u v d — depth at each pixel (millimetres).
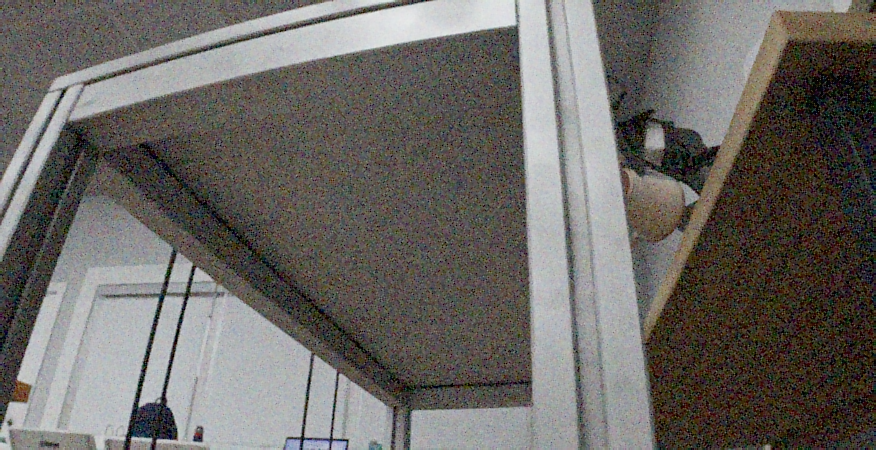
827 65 305
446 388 1018
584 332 202
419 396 1021
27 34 2710
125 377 3430
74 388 3435
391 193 482
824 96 306
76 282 3794
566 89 258
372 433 3128
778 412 1146
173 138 411
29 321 301
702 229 479
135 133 349
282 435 3177
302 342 715
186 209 468
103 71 350
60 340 3572
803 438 1315
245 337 3503
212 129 404
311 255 583
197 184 467
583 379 194
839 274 552
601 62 253
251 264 567
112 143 357
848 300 612
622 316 195
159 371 3429
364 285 647
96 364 3495
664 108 2747
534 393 189
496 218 516
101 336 3596
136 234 3939
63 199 333
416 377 979
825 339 732
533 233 218
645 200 713
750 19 1592
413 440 3090
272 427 3204
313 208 503
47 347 3549
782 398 1032
